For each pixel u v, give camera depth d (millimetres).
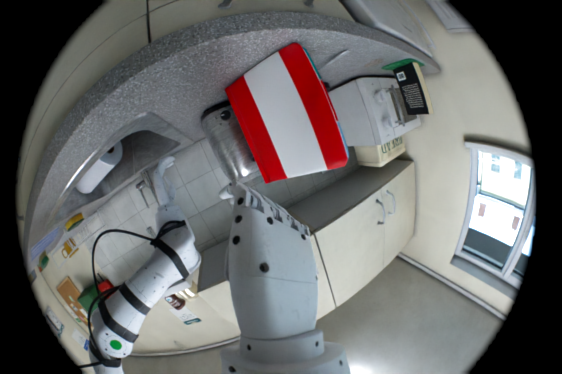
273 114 237
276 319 70
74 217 258
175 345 844
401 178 710
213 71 175
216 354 876
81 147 102
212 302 514
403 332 568
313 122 213
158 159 530
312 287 105
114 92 84
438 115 453
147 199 621
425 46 227
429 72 344
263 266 87
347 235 644
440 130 483
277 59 183
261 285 77
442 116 432
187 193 685
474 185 409
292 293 88
